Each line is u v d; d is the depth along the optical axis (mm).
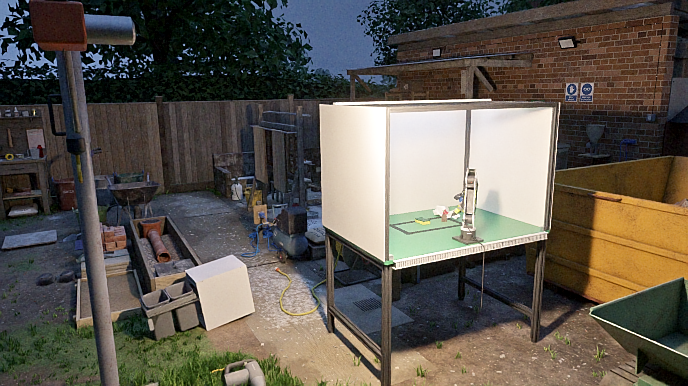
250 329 3684
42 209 7668
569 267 4084
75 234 6099
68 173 7933
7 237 6019
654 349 2232
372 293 4295
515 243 3103
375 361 3209
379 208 2683
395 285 4114
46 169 7627
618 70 6236
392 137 3595
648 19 5841
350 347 3403
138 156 8394
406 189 3737
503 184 3610
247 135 9251
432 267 4638
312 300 4179
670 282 2724
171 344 3477
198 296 3884
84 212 2384
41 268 5049
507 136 3524
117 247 5292
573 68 6802
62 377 3089
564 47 6796
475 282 3976
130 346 3458
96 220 2425
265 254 5384
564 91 6970
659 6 5771
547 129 3196
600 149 6576
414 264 2767
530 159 3352
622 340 2467
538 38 7256
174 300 3530
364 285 4487
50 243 5899
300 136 5910
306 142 9858
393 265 2748
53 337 3605
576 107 6827
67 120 2285
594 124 6613
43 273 4906
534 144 3307
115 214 7284
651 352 2319
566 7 6608
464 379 3010
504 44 7855
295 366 3177
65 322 3841
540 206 3315
